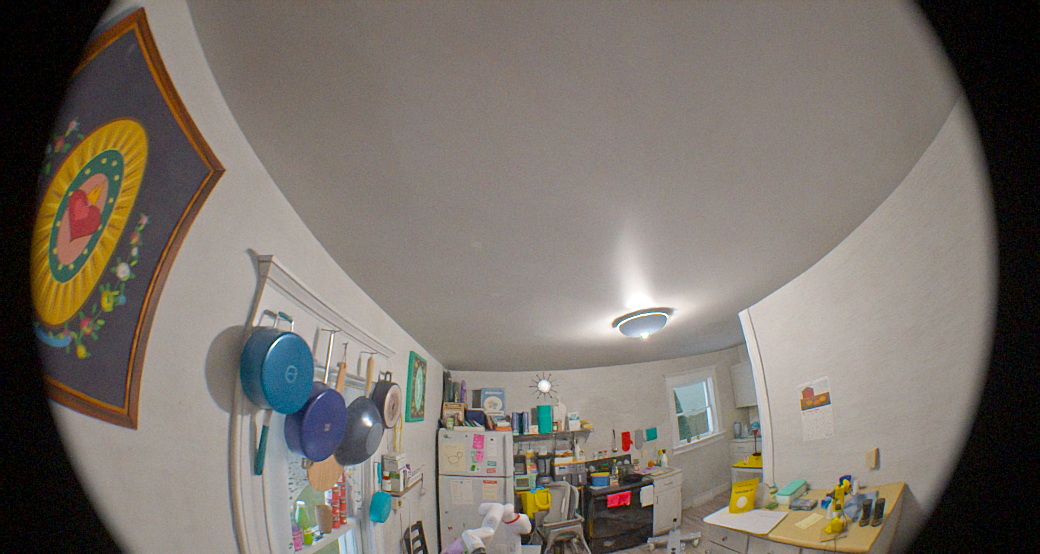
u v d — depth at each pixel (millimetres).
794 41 219
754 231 810
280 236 632
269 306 563
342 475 853
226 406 356
